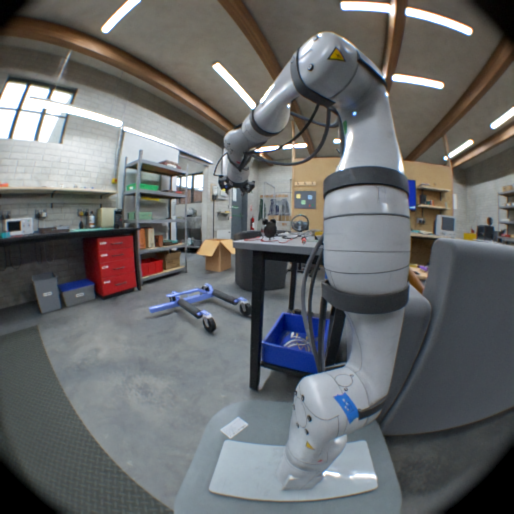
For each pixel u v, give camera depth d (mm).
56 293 1209
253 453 271
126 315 1416
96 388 598
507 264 198
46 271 1375
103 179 1988
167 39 1261
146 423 506
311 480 154
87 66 1210
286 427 353
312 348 241
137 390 680
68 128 1363
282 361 762
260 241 722
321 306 210
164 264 2669
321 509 104
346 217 150
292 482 160
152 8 743
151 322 1373
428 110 1898
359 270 142
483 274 246
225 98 2731
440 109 1705
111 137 1953
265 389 795
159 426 509
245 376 891
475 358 238
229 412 407
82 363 727
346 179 149
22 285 1076
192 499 136
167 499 192
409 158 3978
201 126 3614
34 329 804
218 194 4372
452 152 2824
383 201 131
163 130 2755
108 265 1643
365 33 996
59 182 1441
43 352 649
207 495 153
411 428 316
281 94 215
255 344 749
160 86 1958
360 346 178
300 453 153
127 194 2255
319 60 135
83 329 1056
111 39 965
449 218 2032
